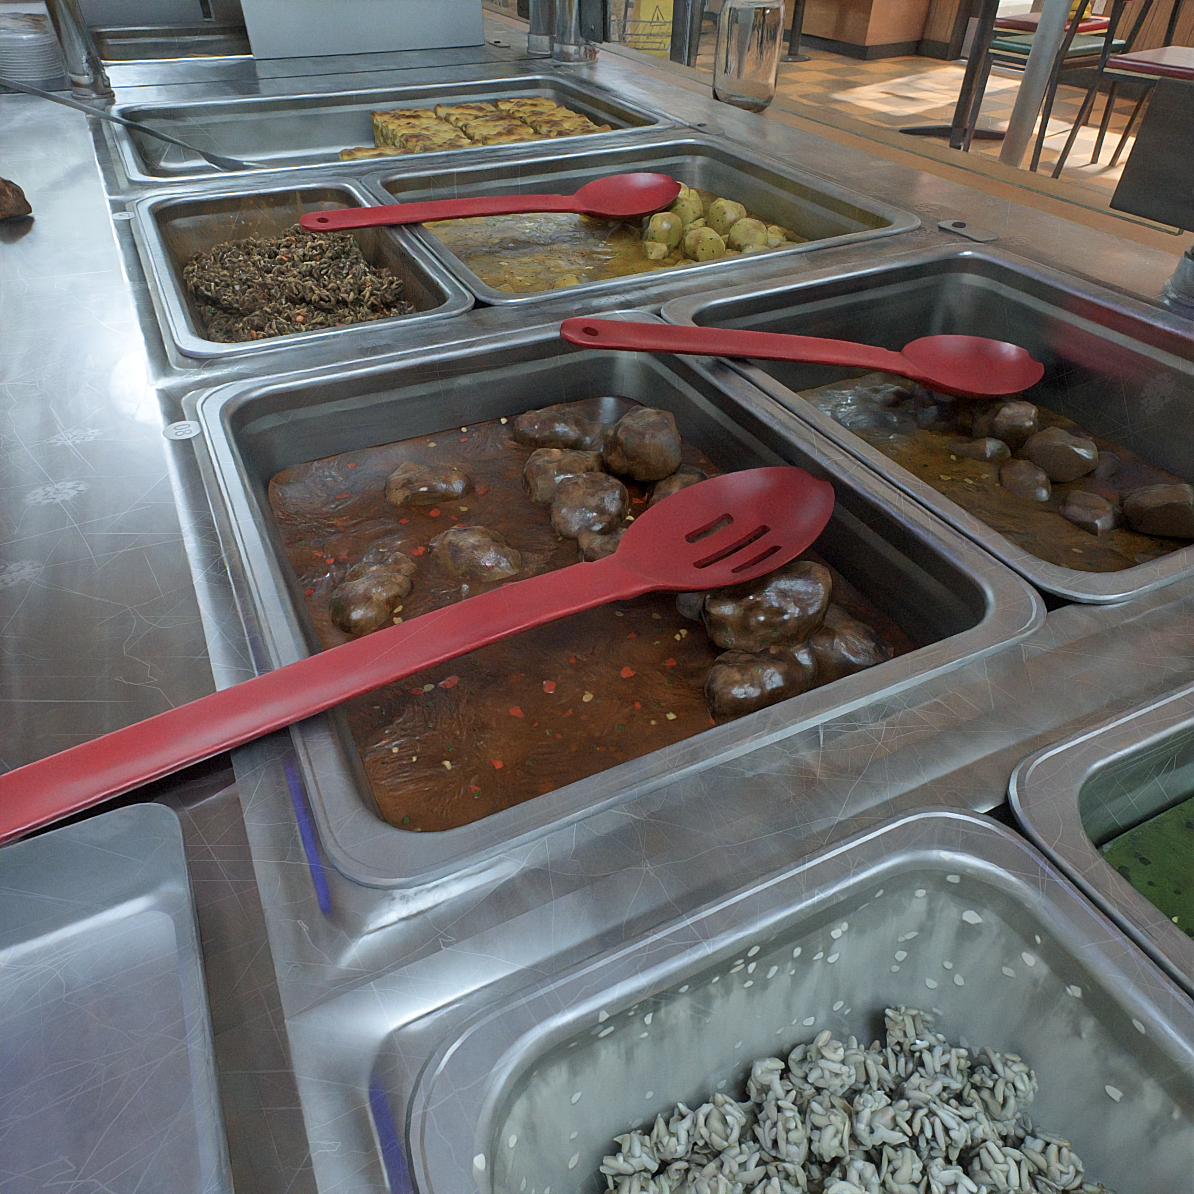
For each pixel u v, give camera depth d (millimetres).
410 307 605
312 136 1022
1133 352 524
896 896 243
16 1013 206
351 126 1035
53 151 803
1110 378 539
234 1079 195
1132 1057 211
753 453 438
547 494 438
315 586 390
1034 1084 229
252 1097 192
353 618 363
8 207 646
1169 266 580
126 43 1358
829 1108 225
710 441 469
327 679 281
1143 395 523
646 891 229
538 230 770
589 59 1161
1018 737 271
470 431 498
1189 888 274
